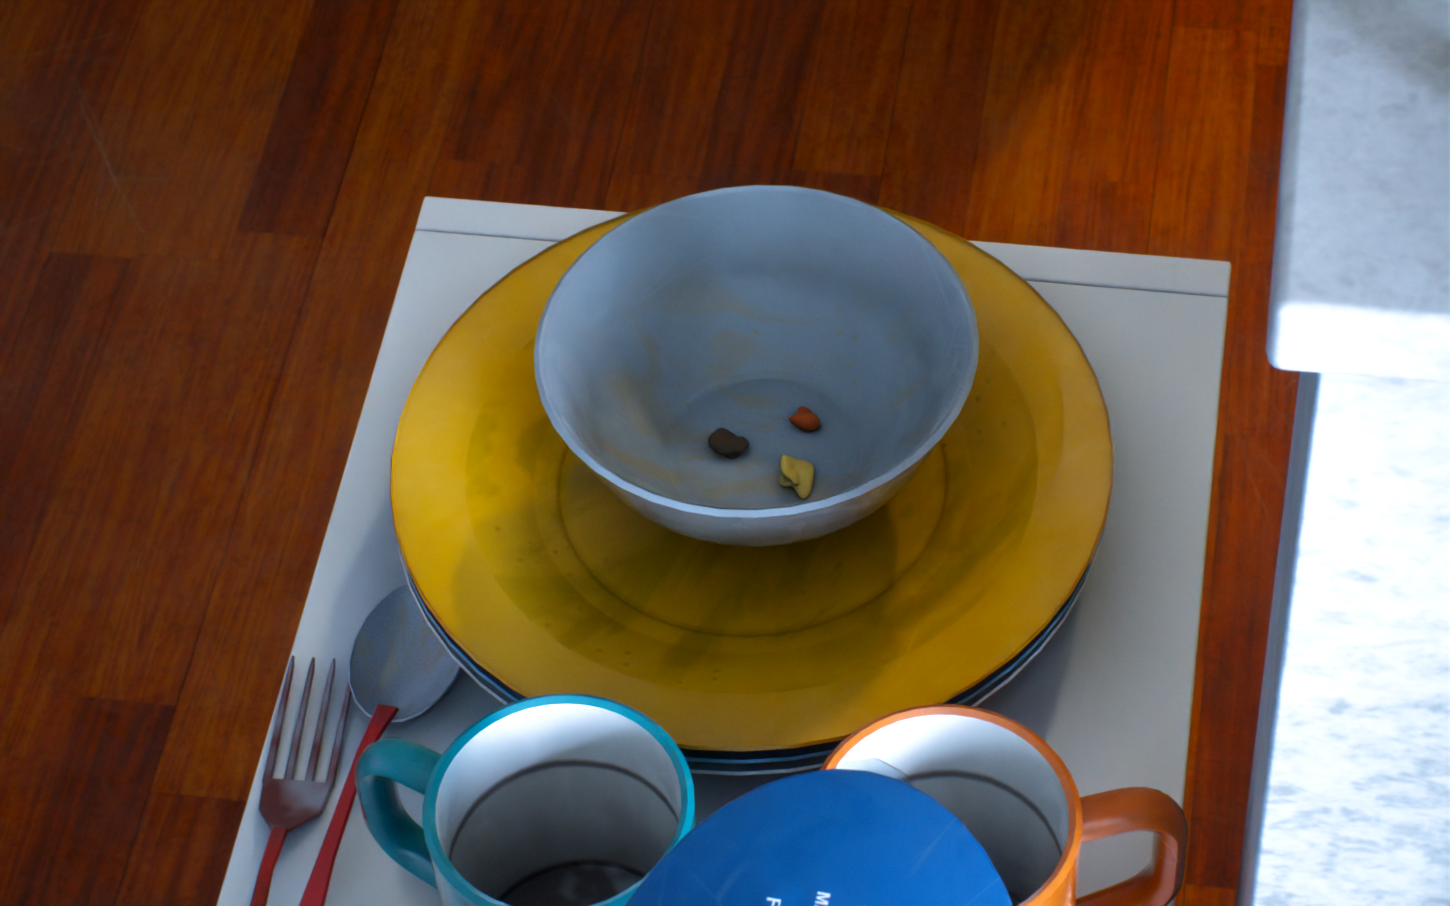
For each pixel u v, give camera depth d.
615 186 2.505
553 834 1.097
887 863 0.821
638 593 1.159
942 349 1.163
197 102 2.584
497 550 1.164
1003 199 2.476
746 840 0.829
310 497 2.333
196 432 2.376
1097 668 1.159
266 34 2.627
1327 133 0.773
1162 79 2.545
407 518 1.168
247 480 2.346
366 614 1.190
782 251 1.201
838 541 1.169
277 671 2.241
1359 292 0.742
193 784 2.188
